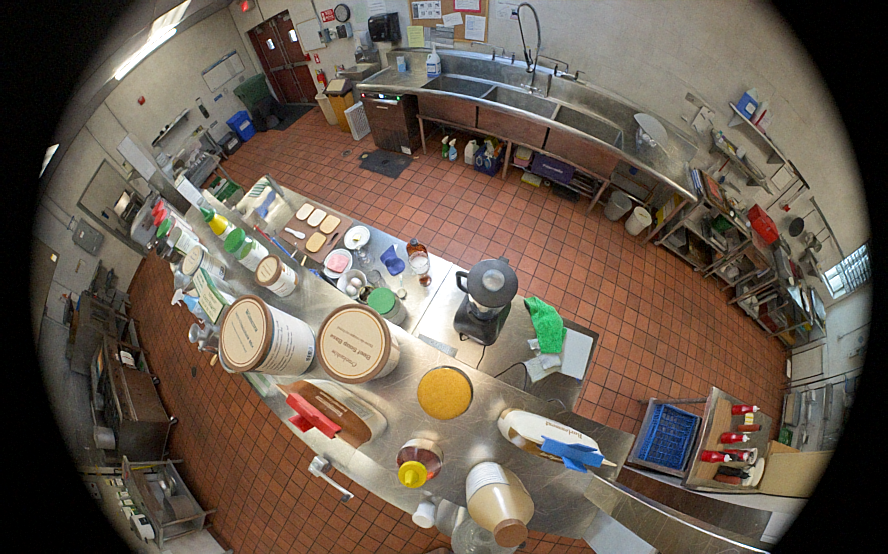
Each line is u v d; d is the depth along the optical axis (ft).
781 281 3.261
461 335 3.217
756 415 2.097
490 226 7.635
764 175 3.138
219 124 10.041
